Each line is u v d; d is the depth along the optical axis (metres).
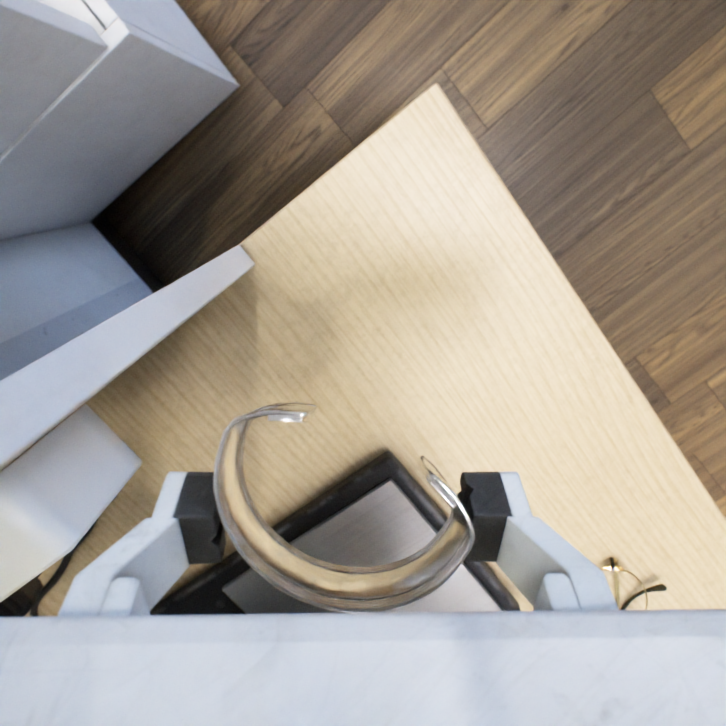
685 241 1.322
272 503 0.517
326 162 1.285
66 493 0.243
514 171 1.281
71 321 1.014
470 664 0.102
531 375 0.469
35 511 0.225
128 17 0.715
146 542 0.131
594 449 0.490
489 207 0.425
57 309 1.002
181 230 1.344
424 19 1.185
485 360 0.465
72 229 1.198
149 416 0.490
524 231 0.430
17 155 0.748
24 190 0.864
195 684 0.098
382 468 0.474
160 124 1.037
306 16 1.189
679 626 0.110
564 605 0.121
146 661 0.101
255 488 0.512
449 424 0.486
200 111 1.138
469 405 0.479
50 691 0.096
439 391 0.476
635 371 1.432
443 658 0.103
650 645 0.106
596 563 0.529
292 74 1.226
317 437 0.493
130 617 0.109
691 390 1.445
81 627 0.106
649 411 0.477
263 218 1.330
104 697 0.096
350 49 1.207
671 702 0.098
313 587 0.146
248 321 0.460
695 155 1.259
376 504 0.479
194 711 0.095
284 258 0.442
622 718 0.096
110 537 0.534
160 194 1.318
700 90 1.216
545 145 1.261
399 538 0.490
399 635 0.106
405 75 1.221
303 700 0.097
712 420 1.471
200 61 0.957
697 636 0.108
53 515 0.231
